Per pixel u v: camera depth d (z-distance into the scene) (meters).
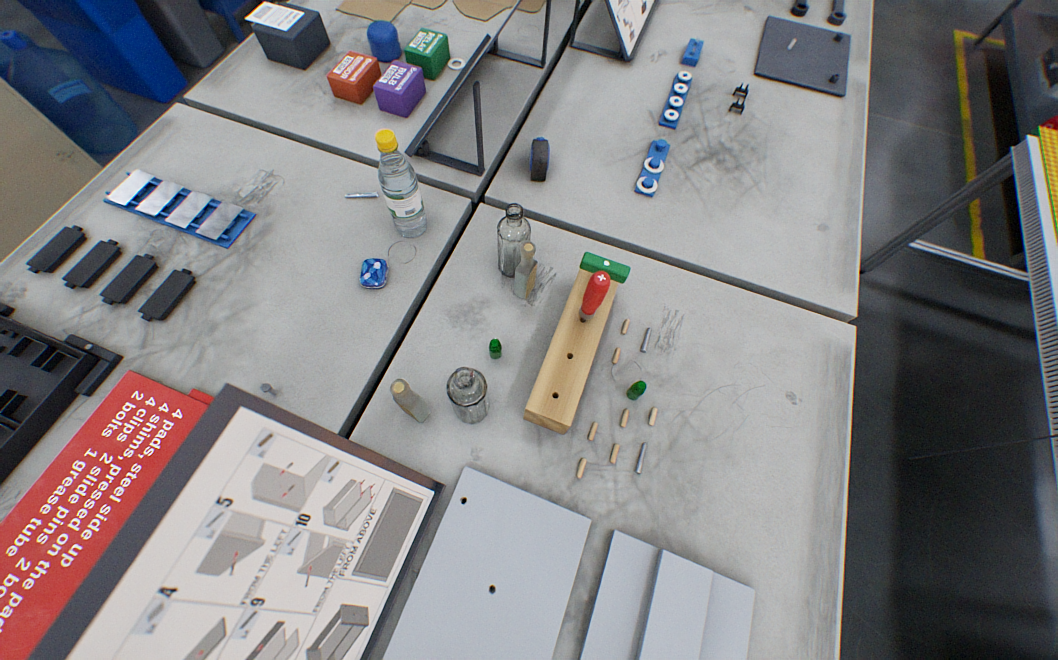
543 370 0.638
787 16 1.162
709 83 1.035
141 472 0.616
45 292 0.754
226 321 0.738
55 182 1.823
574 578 0.570
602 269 0.642
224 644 0.411
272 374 0.699
